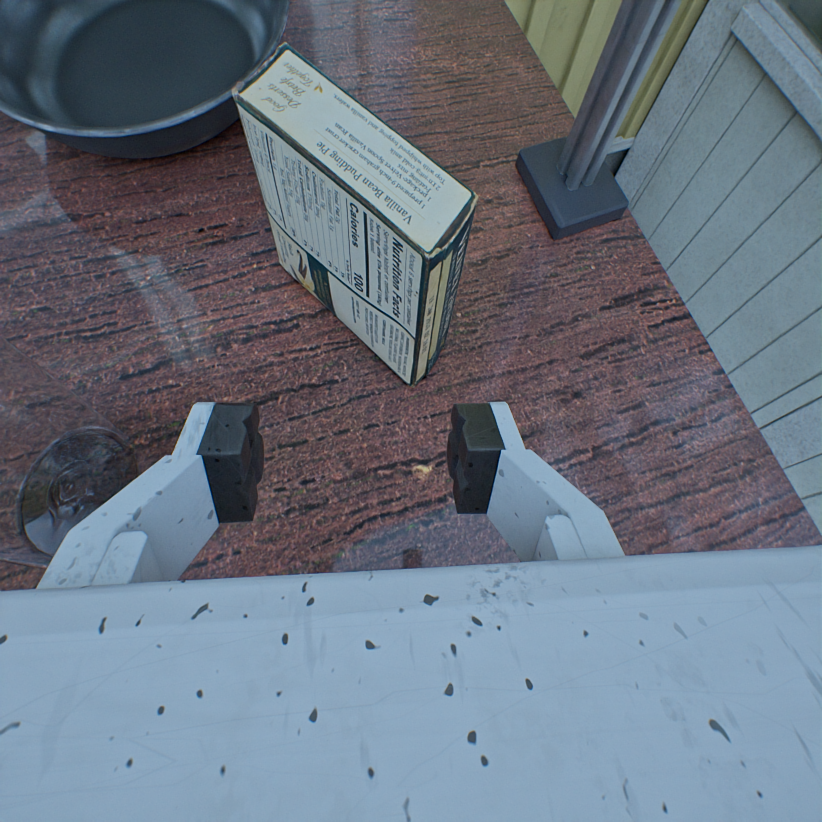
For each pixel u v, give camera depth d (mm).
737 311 1036
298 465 207
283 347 228
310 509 200
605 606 59
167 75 283
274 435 211
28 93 257
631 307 259
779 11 832
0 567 181
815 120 786
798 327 917
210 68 289
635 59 209
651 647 56
